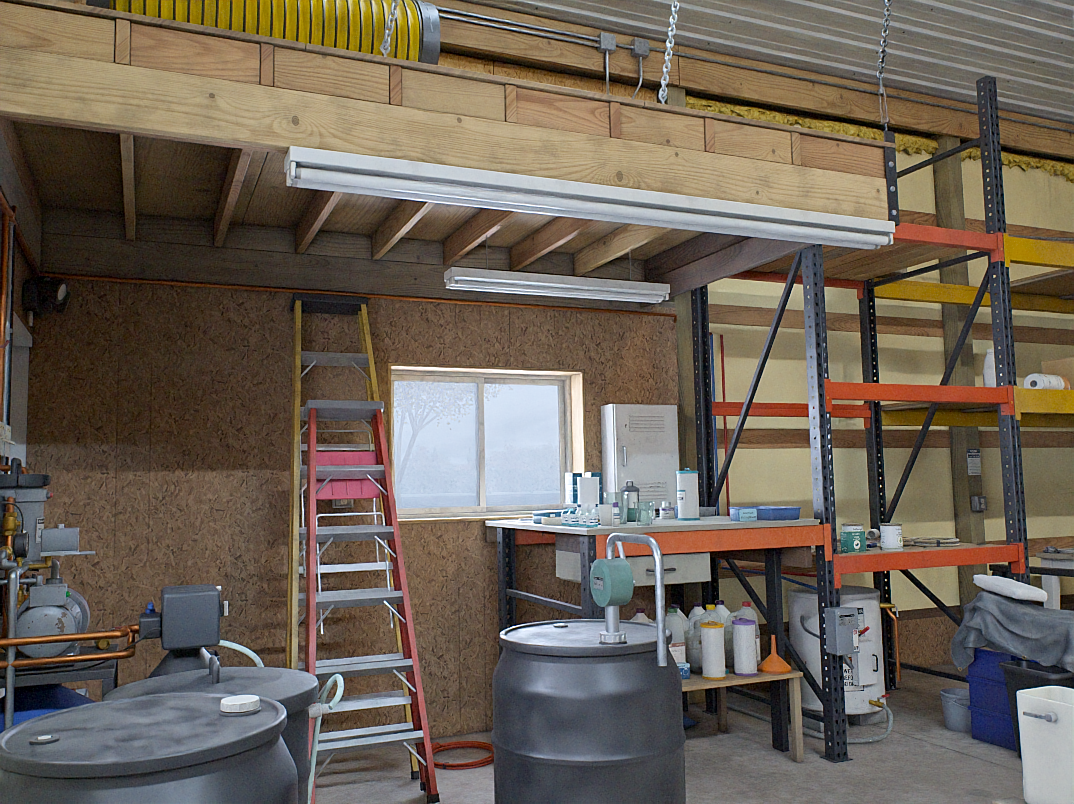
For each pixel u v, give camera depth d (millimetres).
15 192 3464
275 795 1706
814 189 3635
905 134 6812
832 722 4375
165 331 4545
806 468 6235
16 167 3478
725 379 6037
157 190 4169
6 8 2550
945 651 6579
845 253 5307
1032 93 6887
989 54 6342
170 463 4499
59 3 2588
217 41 2769
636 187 3305
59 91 2574
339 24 3060
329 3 3052
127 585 4374
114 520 4377
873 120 6534
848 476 6374
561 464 5565
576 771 2473
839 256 5376
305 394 4791
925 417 6165
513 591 4764
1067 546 7172
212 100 2739
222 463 4595
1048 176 7485
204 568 4517
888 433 6548
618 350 5561
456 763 4352
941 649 6566
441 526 5018
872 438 5965
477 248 5210
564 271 5419
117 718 1855
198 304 4619
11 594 2416
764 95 6153
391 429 4957
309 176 2828
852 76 6439
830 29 5898
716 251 4939
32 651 2499
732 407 5575
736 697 5690
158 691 2220
